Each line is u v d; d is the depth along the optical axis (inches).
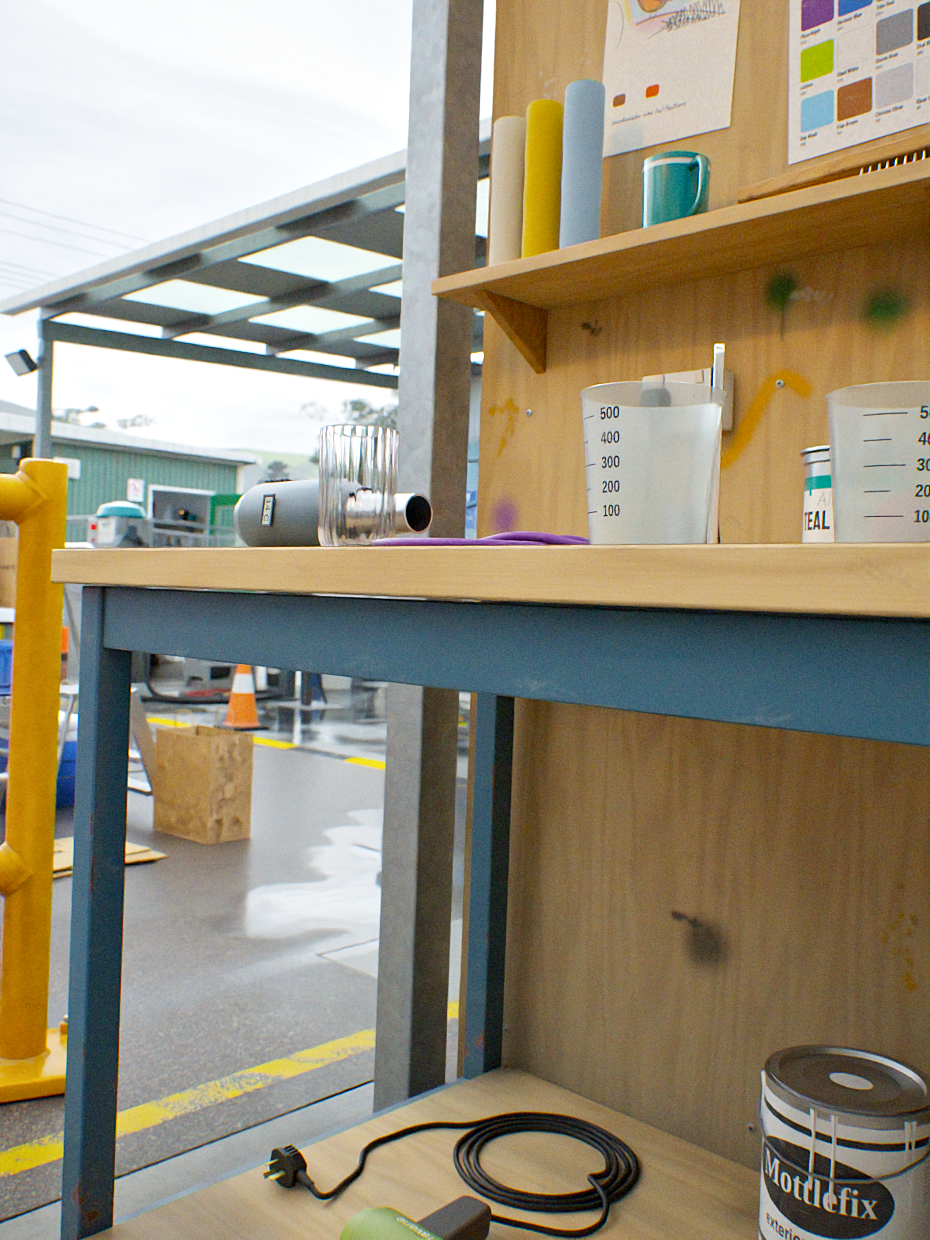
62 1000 90.32
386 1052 66.41
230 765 149.44
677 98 56.96
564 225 56.23
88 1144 44.71
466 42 65.70
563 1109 57.12
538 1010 62.33
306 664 35.20
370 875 133.65
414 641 31.73
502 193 60.40
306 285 310.18
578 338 61.26
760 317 53.47
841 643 22.80
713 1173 51.25
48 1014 87.31
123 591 43.36
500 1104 57.43
